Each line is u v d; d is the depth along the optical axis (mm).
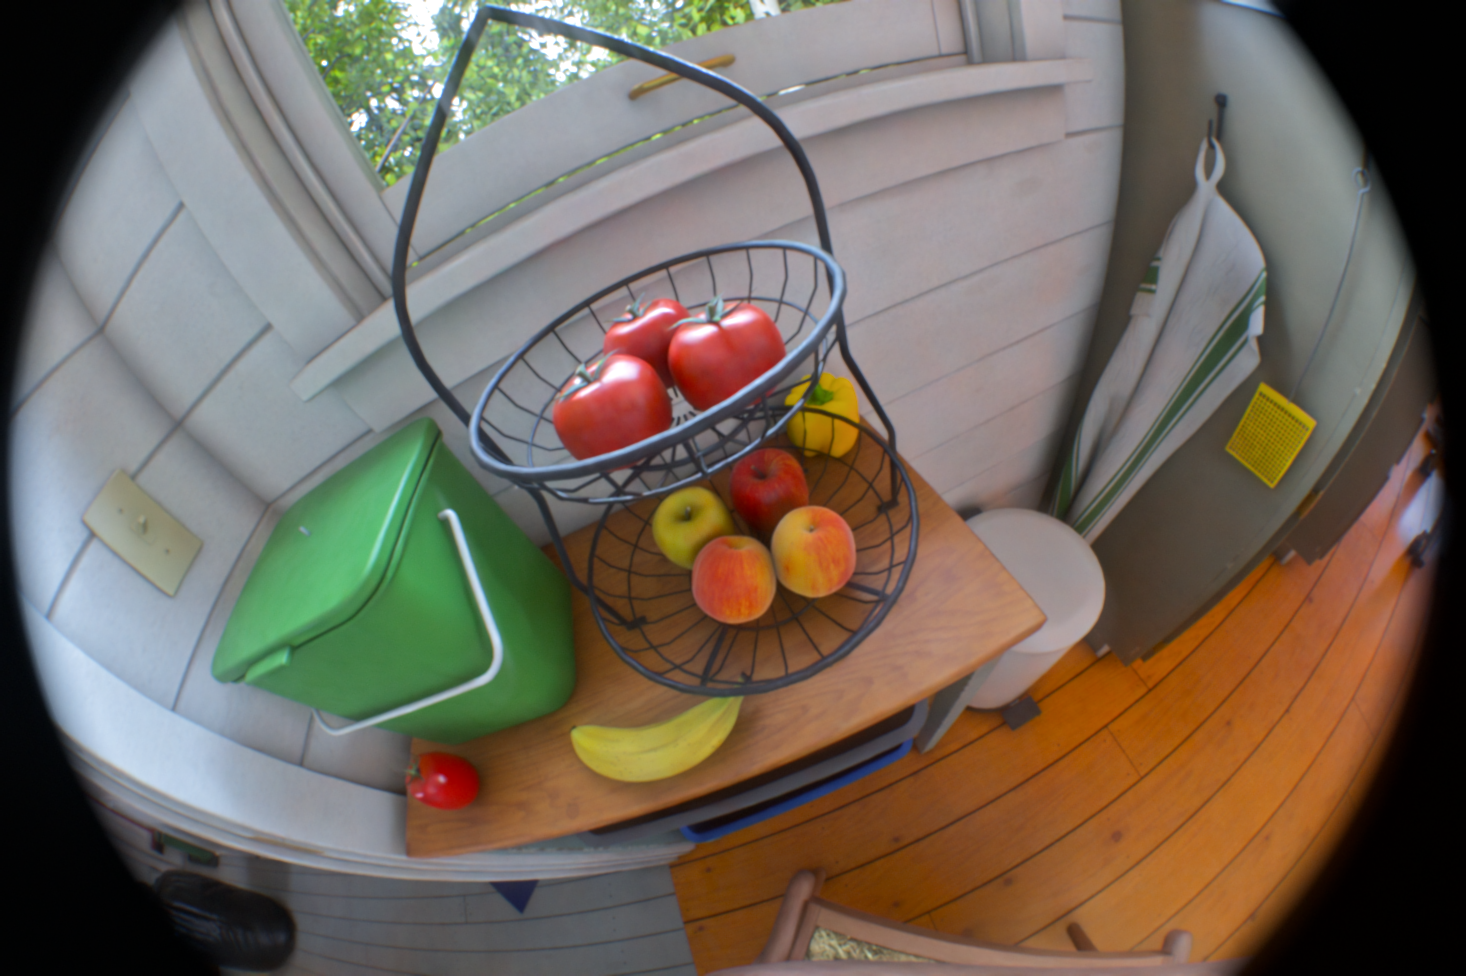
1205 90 226
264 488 350
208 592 256
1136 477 581
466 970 719
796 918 420
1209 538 484
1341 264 169
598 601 355
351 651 213
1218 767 559
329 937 771
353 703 254
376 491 252
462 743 361
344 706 254
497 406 394
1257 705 584
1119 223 448
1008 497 847
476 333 331
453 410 212
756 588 308
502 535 358
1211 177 274
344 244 285
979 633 293
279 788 228
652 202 310
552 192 332
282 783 234
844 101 264
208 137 147
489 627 265
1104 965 235
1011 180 385
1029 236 439
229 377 273
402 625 219
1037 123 332
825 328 156
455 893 900
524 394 396
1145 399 487
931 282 448
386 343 281
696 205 321
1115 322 536
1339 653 489
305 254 239
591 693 364
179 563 232
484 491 359
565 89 282
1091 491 649
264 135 193
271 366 287
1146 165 360
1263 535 379
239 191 185
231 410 290
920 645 304
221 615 262
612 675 370
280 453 337
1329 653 513
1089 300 539
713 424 141
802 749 282
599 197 268
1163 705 721
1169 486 543
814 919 412
